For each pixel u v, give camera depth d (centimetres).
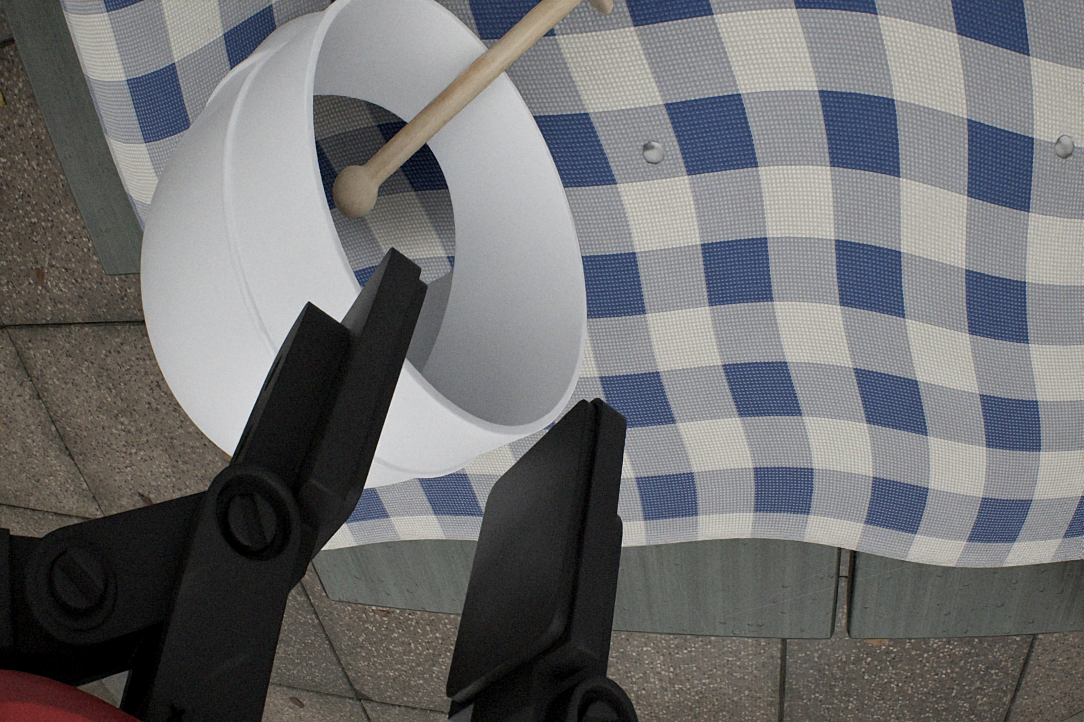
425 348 29.8
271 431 11.5
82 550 9.1
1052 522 35.1
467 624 14.3
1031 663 151.6
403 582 48.2
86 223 82.1
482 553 15.1
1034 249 28.6
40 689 7.4
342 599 50.7
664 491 39.4
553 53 29.4
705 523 40.0
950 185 28.3
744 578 41.6
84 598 8.8
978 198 28.2
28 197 146.0
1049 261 28.6
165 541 9.9
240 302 19.0
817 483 37.1
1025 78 25.4
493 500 15.8
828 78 27.5
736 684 173.6
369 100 25.8
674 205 31.5
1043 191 27.3
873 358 33.0
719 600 42.9
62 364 169.7
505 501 15.3
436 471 21.9
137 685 10.5
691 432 37.2
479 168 26.6
